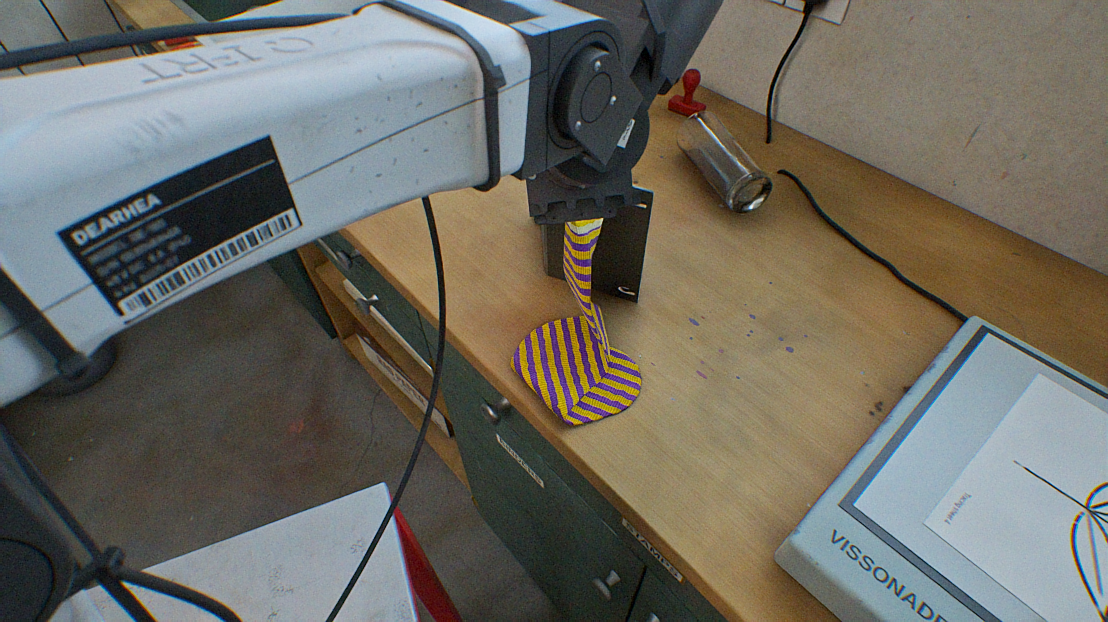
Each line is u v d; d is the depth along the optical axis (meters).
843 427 0.557
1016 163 0.694
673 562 0.499
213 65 0.155
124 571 0.174
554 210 0.413
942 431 0.493
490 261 0.707
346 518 0.514
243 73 0.156
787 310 0.651
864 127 0.808
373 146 0.184
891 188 0.787
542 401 0.579
